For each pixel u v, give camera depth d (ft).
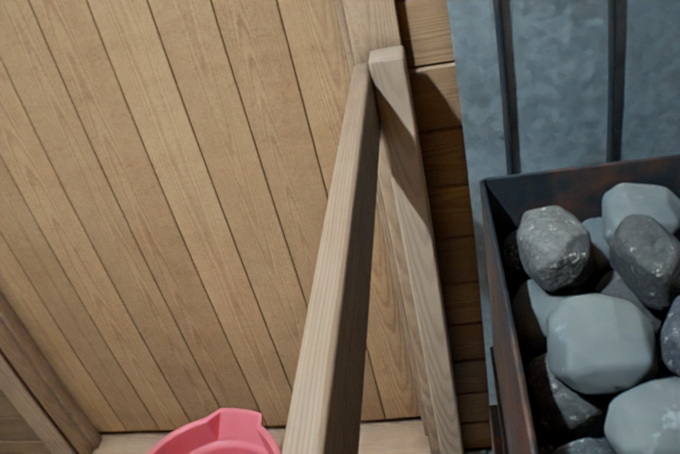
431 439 4.069
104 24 2.846
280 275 3.702
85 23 2.847
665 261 1.321
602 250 1.717
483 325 3.360
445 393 3.501
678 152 2.645
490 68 2.503
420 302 3.101
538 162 2.743
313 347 1.201
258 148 3.200
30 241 3.705
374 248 3.527
